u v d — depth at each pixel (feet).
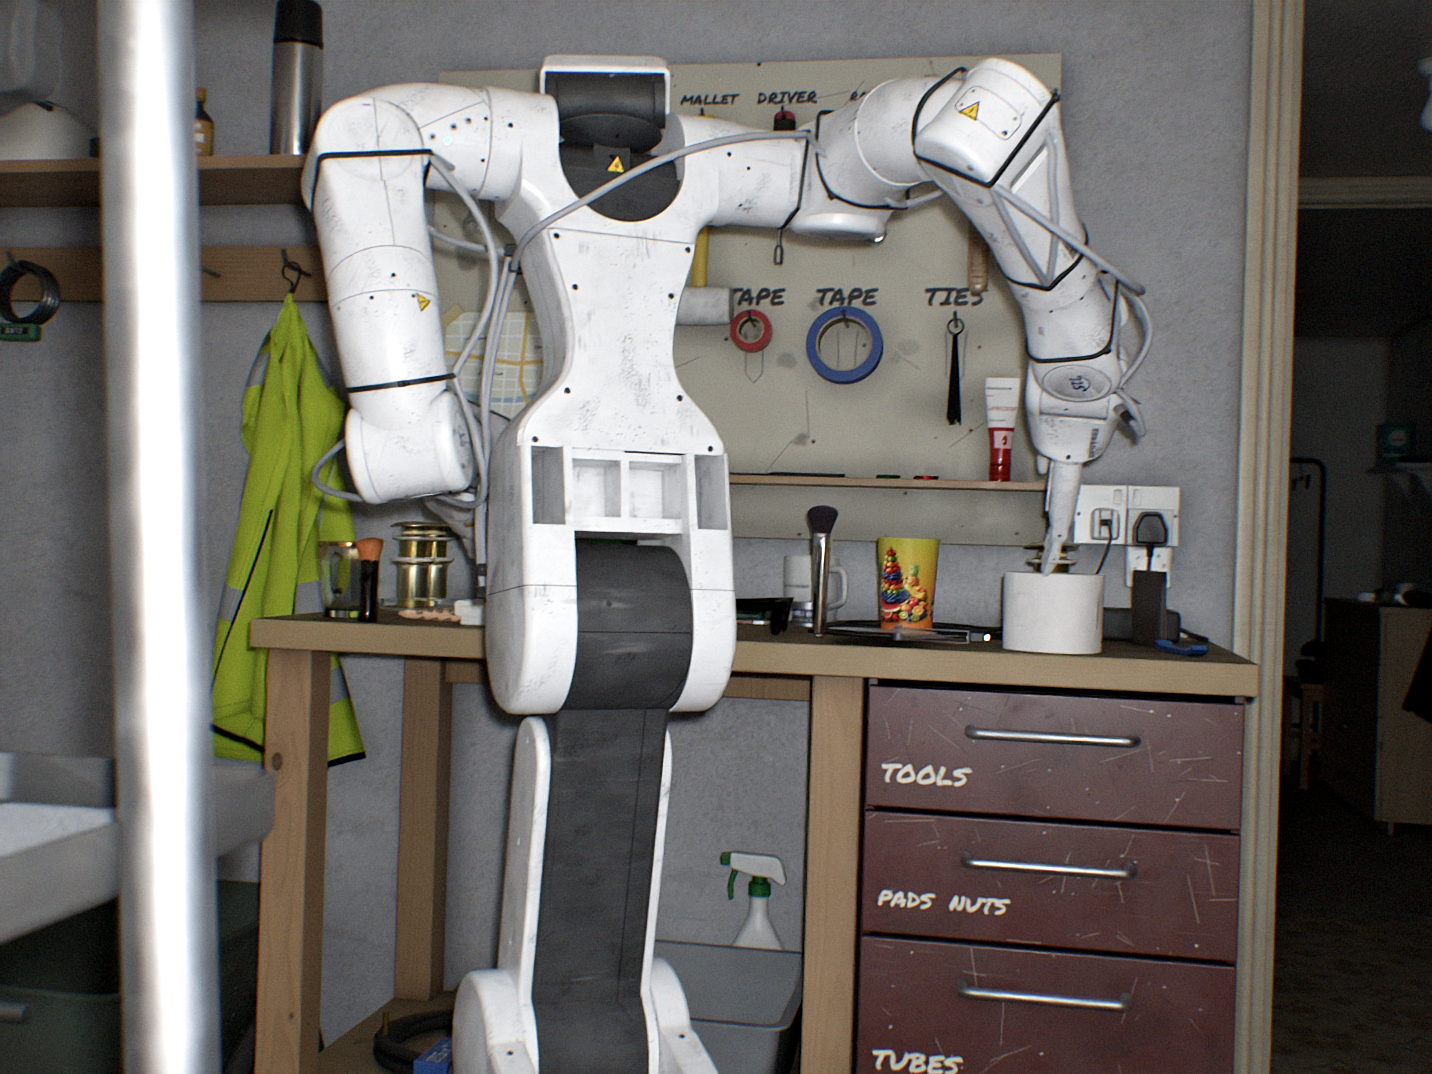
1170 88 7.266
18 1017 5.834
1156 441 7.268
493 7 7.941
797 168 4.887
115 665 1.849
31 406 8.461
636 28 7.788
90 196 8.115
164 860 1.822
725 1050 6.078
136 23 1.834
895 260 7.415
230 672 7.700
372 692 8.050
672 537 4.648
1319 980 11.756
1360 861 16.378
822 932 5.865
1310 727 23.269
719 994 7.122
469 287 7.847
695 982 7.150
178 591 1.837
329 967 8.088
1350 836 17.815
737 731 7.661
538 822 4.558
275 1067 6.312
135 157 1.831
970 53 7.453
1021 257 4.377
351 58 8.097
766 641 5.847
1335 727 20.249
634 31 7.790
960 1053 5.701
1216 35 7.226
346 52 8.103
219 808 2.074
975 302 7.337
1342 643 19.988
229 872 8.206
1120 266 7.306
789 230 7.519
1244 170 7.197
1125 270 7.301
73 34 8.424
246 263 8.141
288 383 7.794
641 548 4.592
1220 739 5.524
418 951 7.739
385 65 8.058
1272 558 7.131
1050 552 5.497
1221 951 5.519
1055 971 5.634
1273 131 7.129
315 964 6.420
